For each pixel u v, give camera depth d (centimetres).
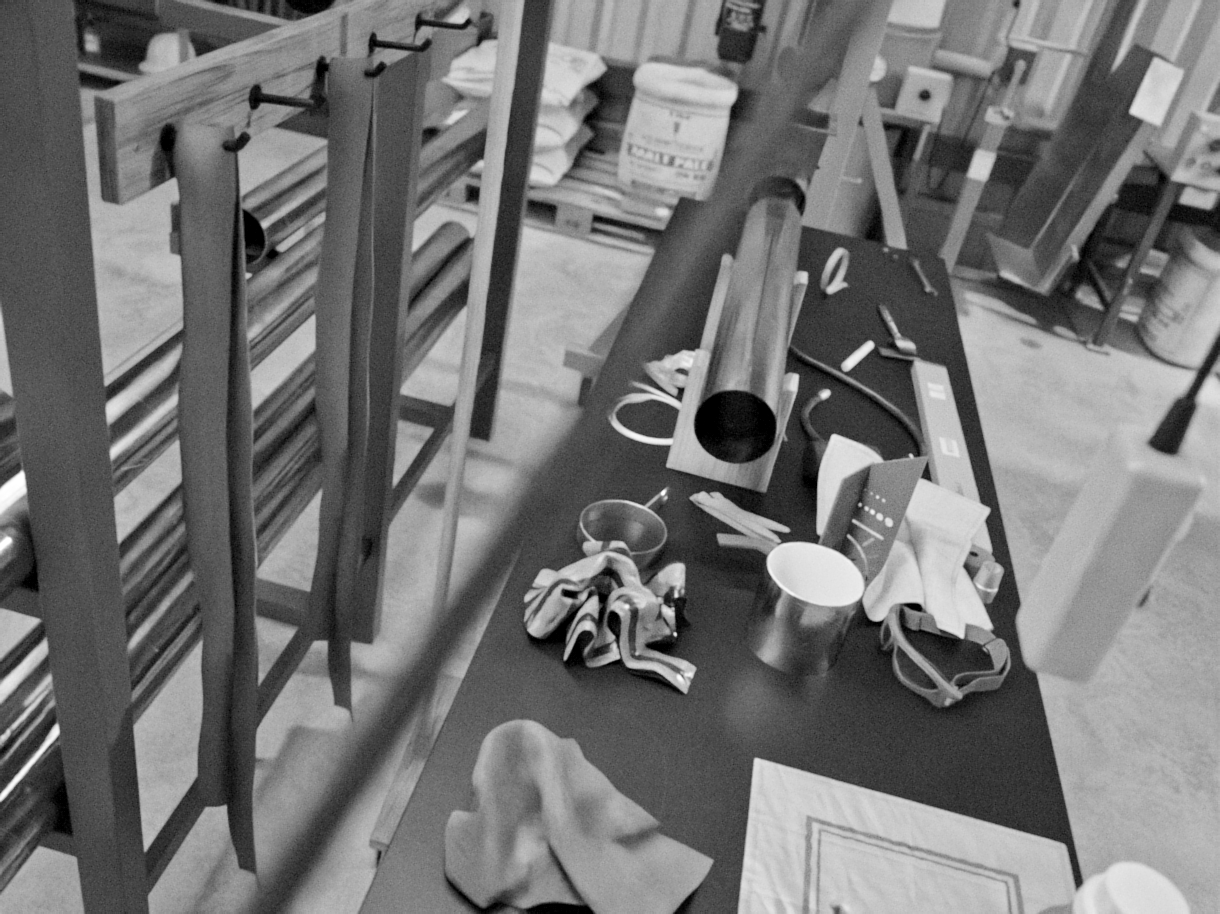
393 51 143.7
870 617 127.0
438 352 334.1
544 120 416.5
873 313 208.4
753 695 113.3
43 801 122.6
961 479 155.2
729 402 141.0
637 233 452.0
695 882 92.1
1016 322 441.5
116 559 108.9
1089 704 246.6
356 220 130.7
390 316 183.0
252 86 107.8
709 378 129.7
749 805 100.8
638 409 160.6
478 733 102.5
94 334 95.0
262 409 194.8
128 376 126.0
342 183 126.5
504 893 86.9
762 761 105.6
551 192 432.9
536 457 16.7
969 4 445.6
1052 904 97.1
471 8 454.8
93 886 131.7
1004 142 471.4
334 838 16.5
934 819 103.2
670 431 156.7
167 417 125.3
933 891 96.1
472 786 97.1
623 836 92.5
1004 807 106.2
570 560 127.2
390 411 192.8
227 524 114.9
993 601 135.1
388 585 239.2
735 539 127.6
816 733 110.3
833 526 128.4
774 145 16.4
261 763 193.2
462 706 105.0
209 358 103.0
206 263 98.1
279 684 175.5
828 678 117.6
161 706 200.0
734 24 440.1
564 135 418.0
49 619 109.0
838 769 106.6
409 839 91.3
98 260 346.4
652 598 112.0
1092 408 383.5
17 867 118.8
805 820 100.4
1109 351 429.2
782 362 136.5
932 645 125.6
